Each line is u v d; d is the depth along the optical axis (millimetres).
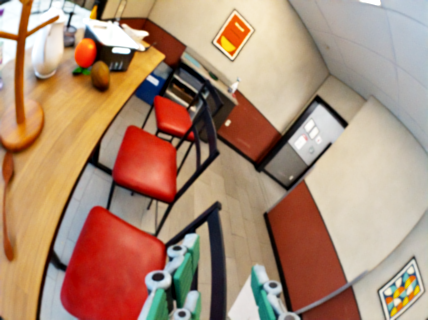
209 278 1475
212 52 2457
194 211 1887
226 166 3075
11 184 104
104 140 1472
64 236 735
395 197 1115
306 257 1968
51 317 351
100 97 421
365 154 1642
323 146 4071
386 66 966
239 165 3507
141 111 2218
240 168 3455
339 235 1672
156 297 58
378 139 1489
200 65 2452
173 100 2851
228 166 3131
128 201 1349
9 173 103
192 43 2317
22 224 108
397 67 779
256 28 2268
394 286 854
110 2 809
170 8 1905
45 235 147
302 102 3204
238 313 1396
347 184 1792
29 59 193
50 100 254
